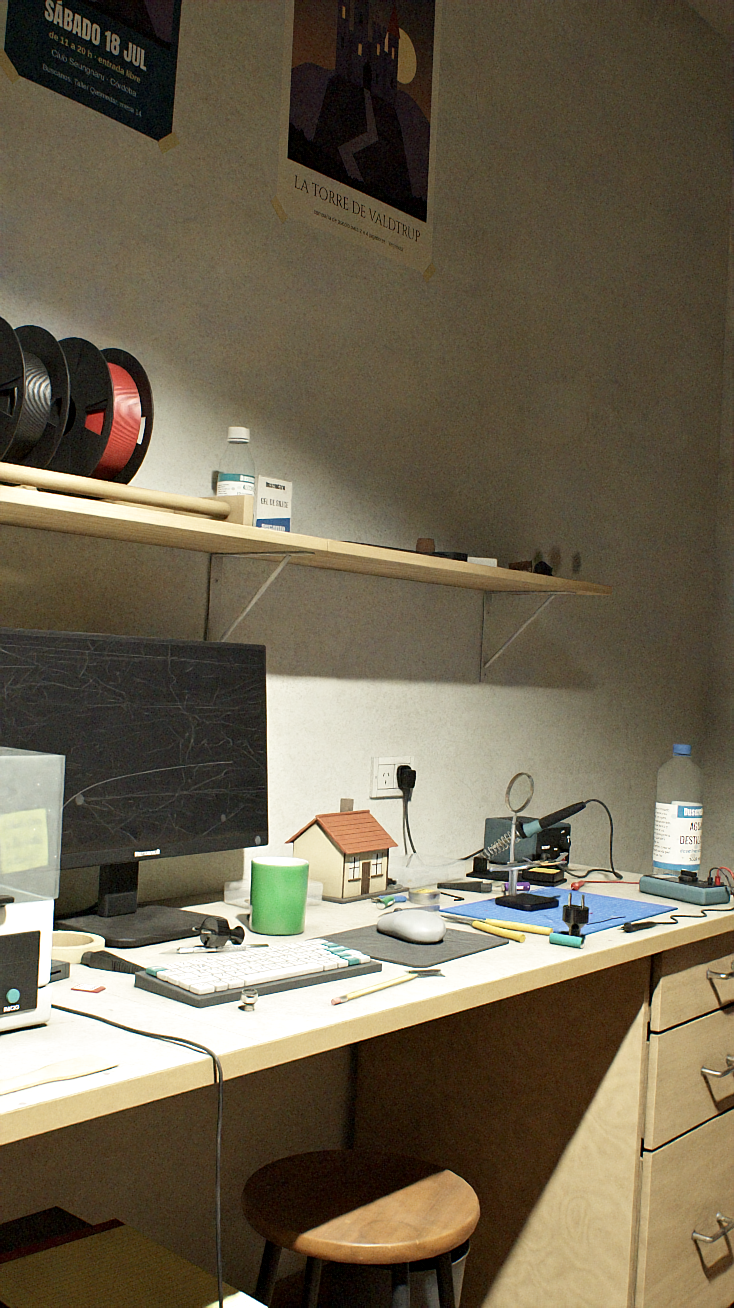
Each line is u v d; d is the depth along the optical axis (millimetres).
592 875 2421
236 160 2029
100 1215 1895
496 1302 2090
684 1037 2016
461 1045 2153
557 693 2827
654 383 3120
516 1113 2080
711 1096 2103
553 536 2791
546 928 1832
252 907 1755
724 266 3399
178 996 1379
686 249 3227
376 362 2312
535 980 1625
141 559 1912
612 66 2916
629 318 3014
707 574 3382
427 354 2425
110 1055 1182
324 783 2245
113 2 1830
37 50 1734
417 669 2437
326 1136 2284
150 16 1883
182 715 1793
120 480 1667
